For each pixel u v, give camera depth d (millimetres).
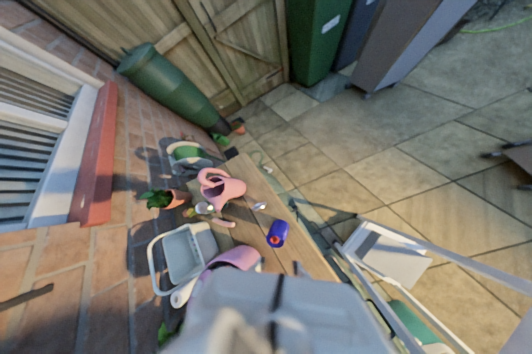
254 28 1141
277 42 1315
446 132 1007
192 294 224
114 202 409
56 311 229
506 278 278
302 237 353
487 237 767
